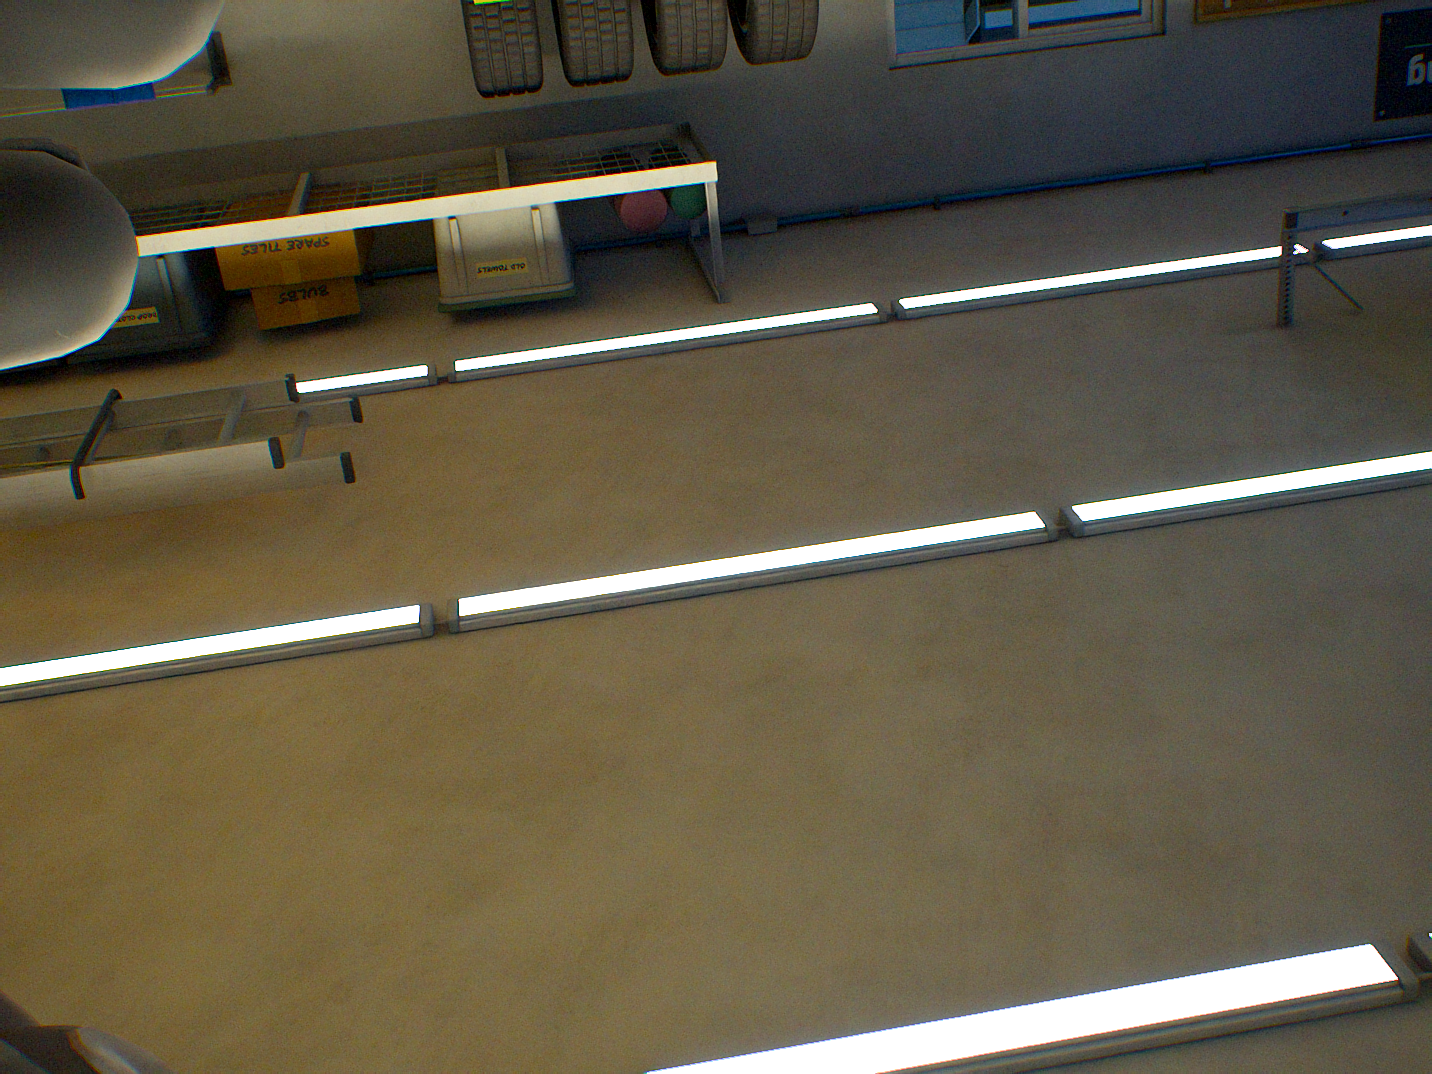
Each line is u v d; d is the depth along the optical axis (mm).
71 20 134
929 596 3280
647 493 3859
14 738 3127
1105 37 5752
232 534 3877
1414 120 6007
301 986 2407
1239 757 2692
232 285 5011
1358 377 4072
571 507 3829
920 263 5254
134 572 3741
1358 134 5999
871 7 5568
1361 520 3393
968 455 3877
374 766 2918
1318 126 5965
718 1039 2227
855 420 4136
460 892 2570
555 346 4870
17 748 3092
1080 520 3440
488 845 2674
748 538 3593
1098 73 5771
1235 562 3284
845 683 3016
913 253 5358
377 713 3080
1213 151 5948
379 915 2538
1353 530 3357
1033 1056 2113
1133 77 5794
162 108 5382
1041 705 2887
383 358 4923
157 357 5143
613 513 3777
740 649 3164
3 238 145
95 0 134
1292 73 5869
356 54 5397
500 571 3565
